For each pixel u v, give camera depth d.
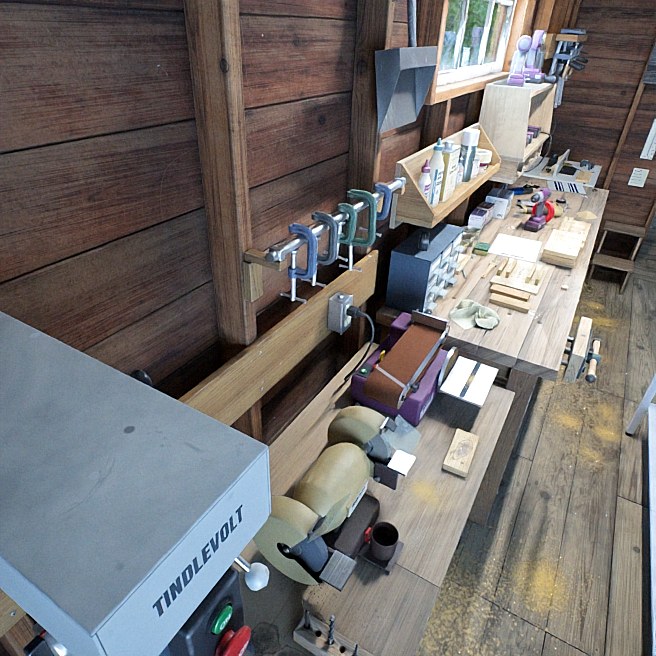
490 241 2.398
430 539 1.103
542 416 2.634
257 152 1.040
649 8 3.431
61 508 0.318
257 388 1.138
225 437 0.377
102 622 0.260
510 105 2.116
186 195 0.897
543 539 1.997
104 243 0.777
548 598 1.790
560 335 1.682
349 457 1.050
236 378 1.044
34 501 0.321
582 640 1.671
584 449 2.435
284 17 0.988
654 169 3.841
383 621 0.948
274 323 1.326
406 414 1.397
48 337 0.482
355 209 1.109
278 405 1.503
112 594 0.272
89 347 0.815
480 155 2.028
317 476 1.004
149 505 0.322
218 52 0.772
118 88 0.715
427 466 1.285
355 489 1.021
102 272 0.788
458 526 1.135
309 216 1.318
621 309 3.696
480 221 2.453
